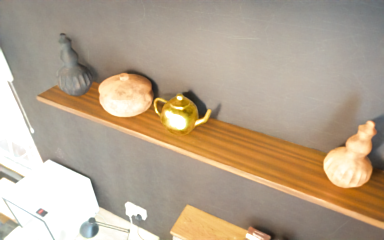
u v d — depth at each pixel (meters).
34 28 1.487
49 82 1.711
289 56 0.944
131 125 1.196
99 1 1.186
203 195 1.627
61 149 2.156
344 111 0.963
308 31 0.873
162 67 1.229
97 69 1.437
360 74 0.874
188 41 1.094
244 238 1.578
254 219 1.532
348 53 0.856
